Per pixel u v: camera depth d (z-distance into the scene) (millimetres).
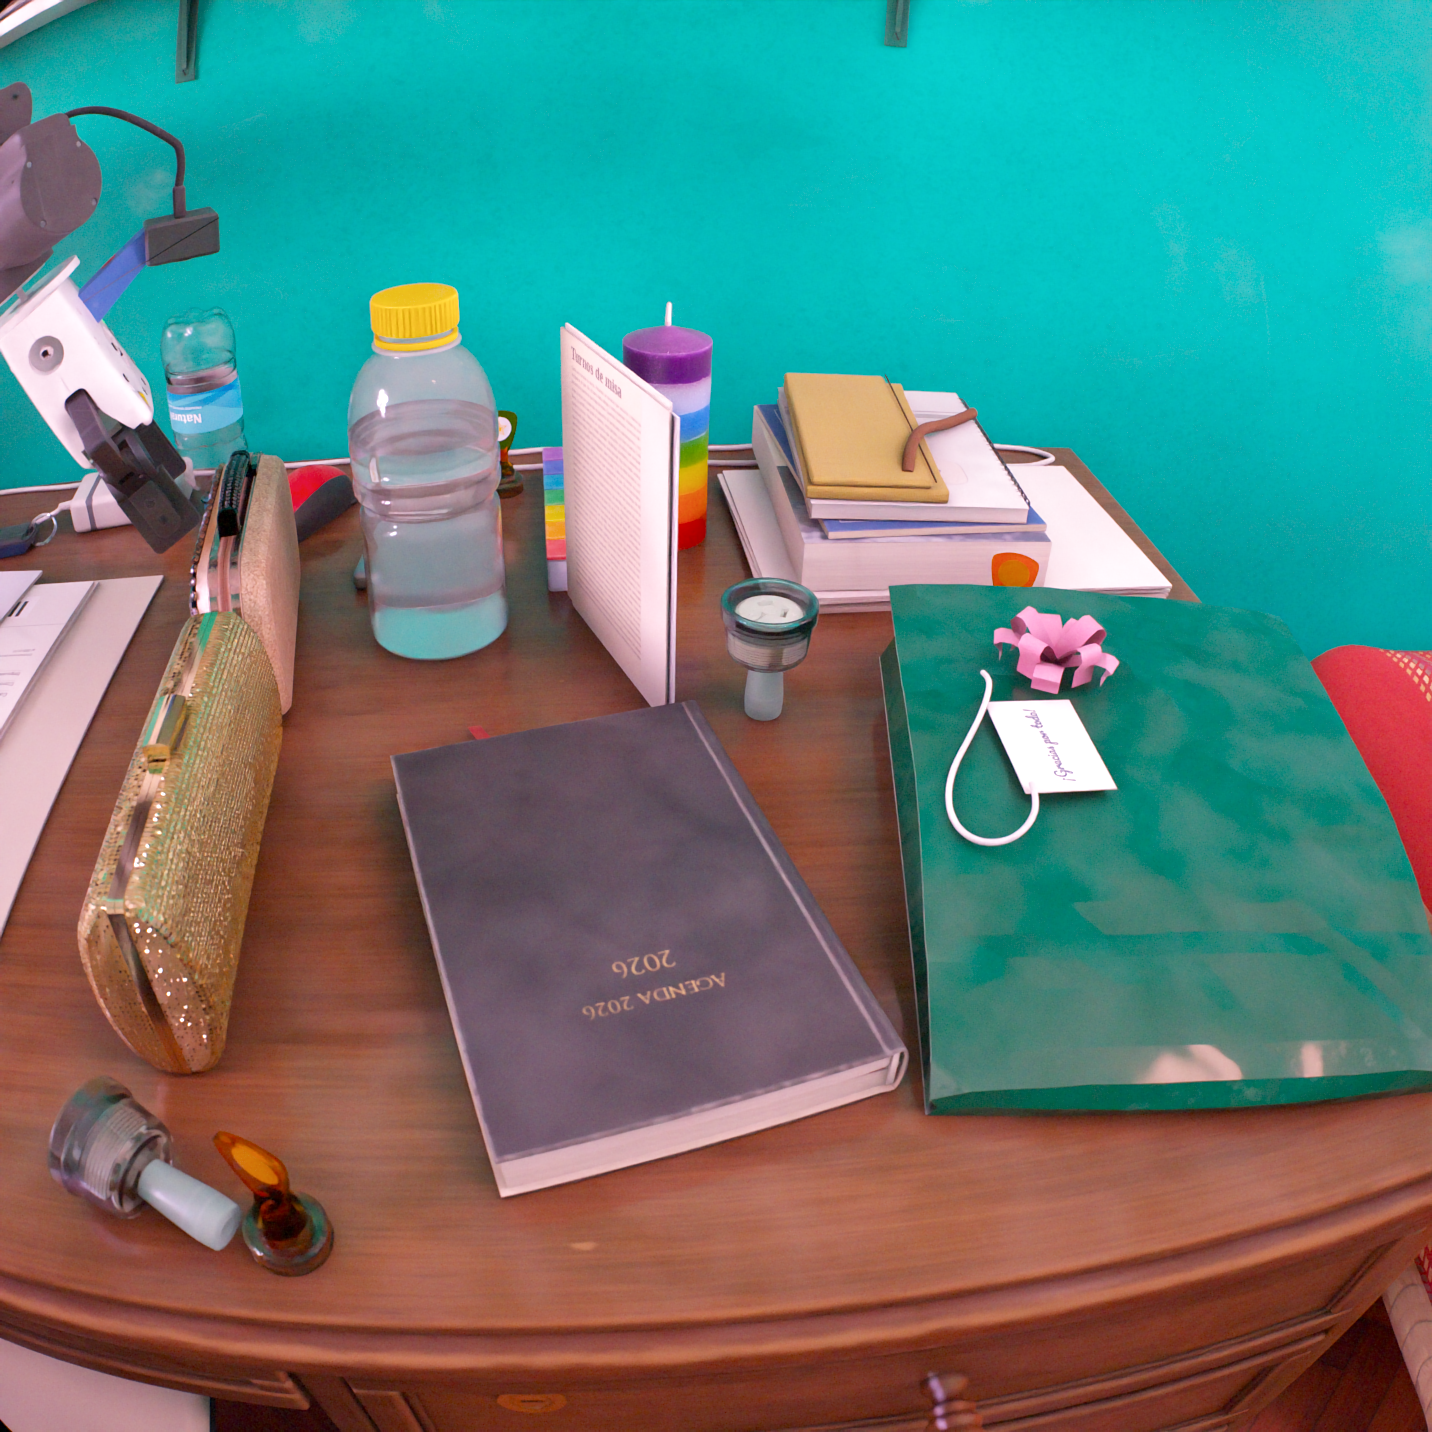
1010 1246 400
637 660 666
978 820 523
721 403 986
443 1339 367
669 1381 405
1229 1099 438
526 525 845
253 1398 403
